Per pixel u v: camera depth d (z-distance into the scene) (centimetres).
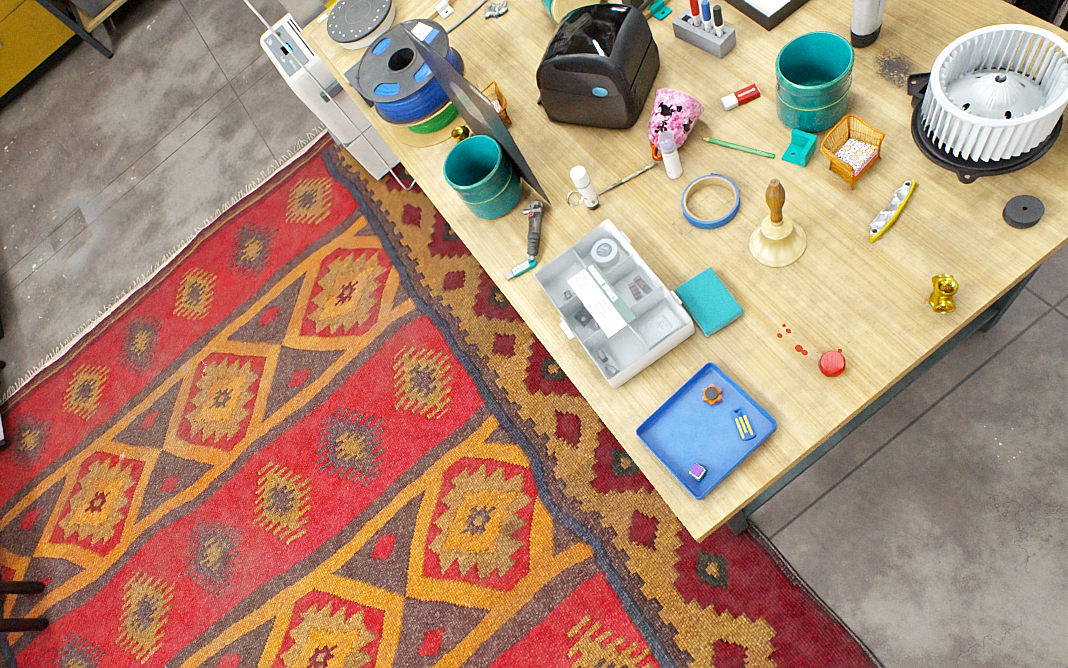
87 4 318.9
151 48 326.8
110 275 269.0
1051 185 86.7
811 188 98.1
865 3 96.0
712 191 103.5
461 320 200.8
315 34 153.2
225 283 242.2
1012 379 145.9
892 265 89.8
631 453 92.3
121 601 204.6
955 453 144.2
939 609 134.7
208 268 249.0
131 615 201.3
